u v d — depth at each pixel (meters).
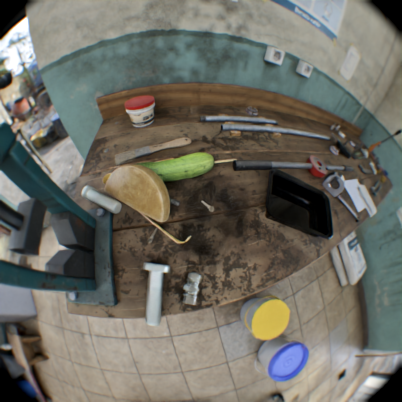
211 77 0.406
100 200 0.209
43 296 0.600
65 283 0.098
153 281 0.168
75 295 0.139
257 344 0.657
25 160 0.067
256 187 0.292
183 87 0.401
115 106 0.388
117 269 0.190
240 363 0.573
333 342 0.528
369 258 0.737
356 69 0.262
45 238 0.884
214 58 0.341
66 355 0.368
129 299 0.168
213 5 0.166
